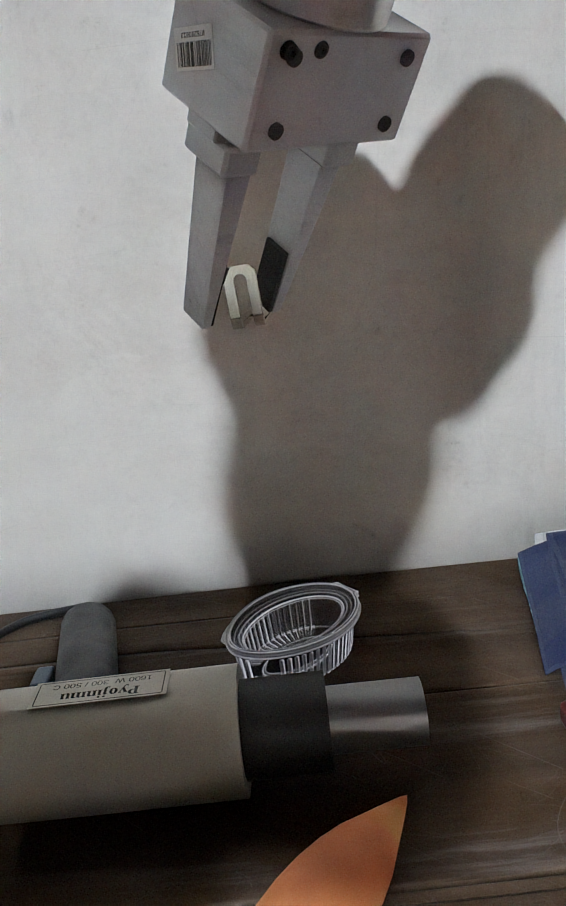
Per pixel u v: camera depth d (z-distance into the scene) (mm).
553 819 397
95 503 628
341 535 645
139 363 593
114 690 417
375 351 596
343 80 289
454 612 583
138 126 540
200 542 643
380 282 580
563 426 621
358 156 551
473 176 558
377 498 636
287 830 408
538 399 613
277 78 270
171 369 595
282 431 614
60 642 533
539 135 551
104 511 631
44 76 528
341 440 619
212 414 608
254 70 266
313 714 408
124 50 525
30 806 403
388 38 289
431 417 615
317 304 583
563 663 492
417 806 414
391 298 584
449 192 561
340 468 626
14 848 415
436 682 508
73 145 543
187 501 631
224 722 401
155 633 597
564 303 590
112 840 413
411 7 522
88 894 383
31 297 575
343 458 624
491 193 562
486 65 535
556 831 390
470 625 565
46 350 587
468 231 570
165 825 419
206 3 274
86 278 571
